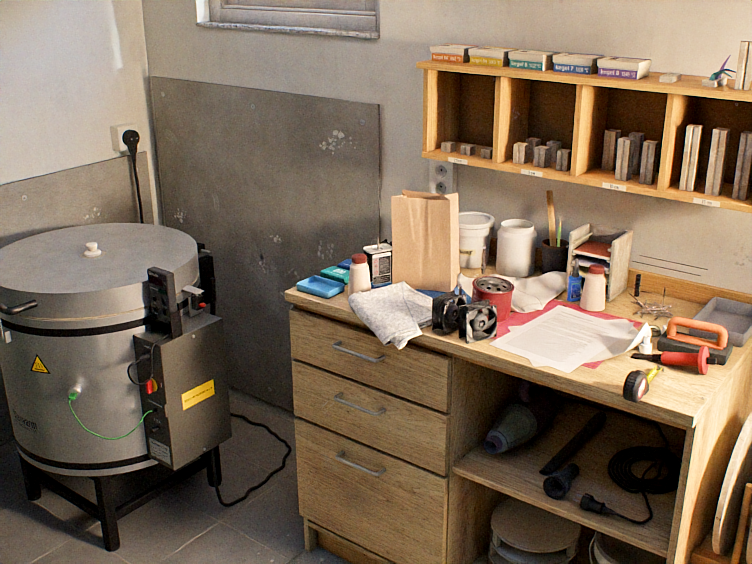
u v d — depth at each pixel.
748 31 1.919
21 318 2.342
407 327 2.004
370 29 2.617
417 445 2.144
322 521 2.469
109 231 2.779
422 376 2.064
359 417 2.242
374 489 2.291
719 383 1.773
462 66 2.169
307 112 2.757
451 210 2.215
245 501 2.828
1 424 3.014
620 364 1.857
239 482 2.928
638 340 1.893
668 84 1.888
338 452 2.335
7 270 2.451
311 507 2.481
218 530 2.687
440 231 2.189
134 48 3.154
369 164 2.665
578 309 2.131
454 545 2.246
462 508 2.235
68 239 2.706
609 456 2.168
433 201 2.175
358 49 2.599
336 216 2.815
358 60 2.611
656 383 1.775
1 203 2.833
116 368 2.399
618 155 2.054
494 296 2.023
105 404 2.426
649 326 1.999
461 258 2.400
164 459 2.484
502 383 2.262
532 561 2.219
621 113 2.152
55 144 2.981
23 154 2.892
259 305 3.185
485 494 2.332
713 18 1.956
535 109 2.294
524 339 1.971
